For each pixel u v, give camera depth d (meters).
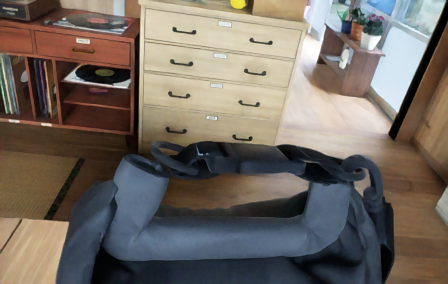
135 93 1.819
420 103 2.374
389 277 1.452
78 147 1.919
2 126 1.989
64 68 1.815
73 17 1.773
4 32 1.613
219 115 1.842
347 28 3.372
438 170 2.215
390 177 2.107
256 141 1.928
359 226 0.222
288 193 1.835
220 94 1.779
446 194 1.819
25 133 1.962
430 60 2.223
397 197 1.942
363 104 3.051
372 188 0.230
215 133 1.897
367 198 0.230
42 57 1.678
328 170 0.206
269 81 1.749
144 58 1.675
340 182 0.214
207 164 0.194
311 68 3.717
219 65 1.701
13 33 1.616
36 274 0.432
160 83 1.741
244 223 0.227
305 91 3.119
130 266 0.219
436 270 1.522
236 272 0.224
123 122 1.978
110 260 0.218
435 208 1.887
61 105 1.828
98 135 2.048
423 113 2.415
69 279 0.183
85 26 1.670
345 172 0.199
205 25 1.601
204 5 1.610
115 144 1.994
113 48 1.663
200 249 0.220
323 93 3.141
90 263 0.186
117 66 1.710
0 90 1.853
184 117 1.842
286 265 0.228
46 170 1.713
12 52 1.662
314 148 2.275
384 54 2.916
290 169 0.192
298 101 2.902
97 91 1.958
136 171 0.188
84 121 1.928
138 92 1.911
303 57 4.027
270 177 1.933
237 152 0.193
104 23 1.759
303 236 0.231
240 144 0.209
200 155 0.185
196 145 0.200
